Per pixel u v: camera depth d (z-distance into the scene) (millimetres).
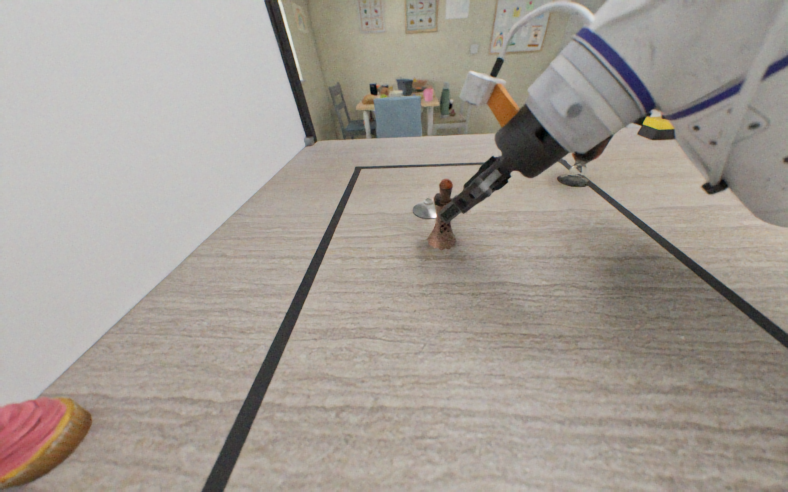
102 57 312
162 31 387
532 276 348
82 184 292
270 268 390
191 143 435
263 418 230
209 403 242
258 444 215
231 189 527
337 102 3270
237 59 550
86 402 249
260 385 253
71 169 283
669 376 239
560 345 269
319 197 569
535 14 222
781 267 336
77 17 290
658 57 170
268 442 215
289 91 776
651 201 481
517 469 193
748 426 206
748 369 240
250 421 228
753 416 211
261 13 638
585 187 539
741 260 350
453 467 196
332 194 578
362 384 248
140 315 331
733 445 198
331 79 3095
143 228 357
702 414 214
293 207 539
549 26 2662
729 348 257
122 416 237
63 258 276
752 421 209
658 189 516
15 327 242
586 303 308
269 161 665
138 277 349
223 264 403
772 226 404
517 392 235
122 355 287
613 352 260
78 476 204
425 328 293
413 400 235
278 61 715
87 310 295
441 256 390
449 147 790
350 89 3159
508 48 2798
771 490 178
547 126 228
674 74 175
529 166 258
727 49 155
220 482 197
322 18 2707
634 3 169
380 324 301
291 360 272
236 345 289
